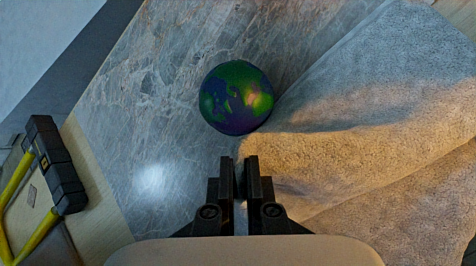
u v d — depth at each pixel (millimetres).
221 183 169
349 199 237
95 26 609
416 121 205
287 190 231
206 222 149
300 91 292
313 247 117
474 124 198
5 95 764
